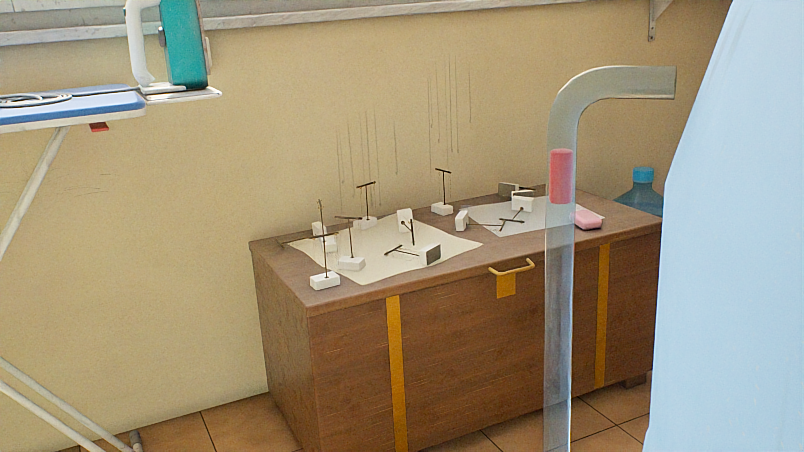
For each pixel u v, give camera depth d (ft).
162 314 6.035
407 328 5.143
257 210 6.154
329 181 6.371
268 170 6.103
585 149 7.522
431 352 5.291
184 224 5.916
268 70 5.881
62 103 4.422
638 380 6.404
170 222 5.862
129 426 6.168
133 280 5.856
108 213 5.636
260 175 6.084
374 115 6.390
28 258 5.471
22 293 5.518
